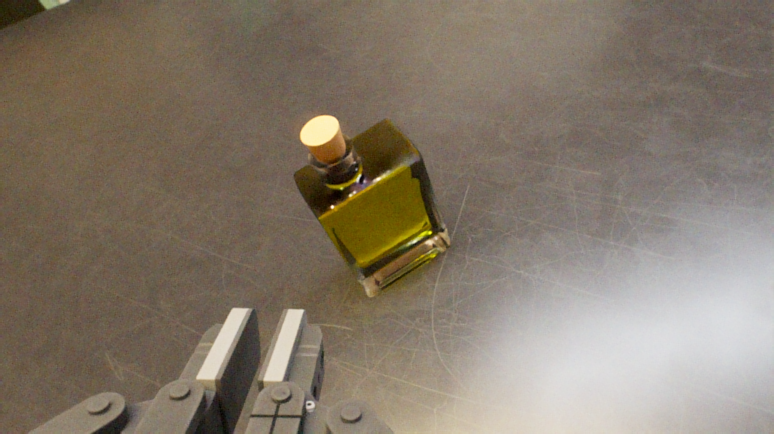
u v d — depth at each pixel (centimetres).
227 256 50.3
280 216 51.5
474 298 40.9
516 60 55.3
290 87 63.3
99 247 56.1
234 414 15.5
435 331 40.2
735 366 33.2
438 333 40.0
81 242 57.3
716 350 34.0
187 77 71.0
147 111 68.9
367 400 38.5
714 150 42.7
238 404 15.8
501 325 39.1
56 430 12.4
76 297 52.7
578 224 42.2
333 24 68.8
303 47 67.5
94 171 64.4
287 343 15.7
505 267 41.7
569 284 39.5
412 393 37.9
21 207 64.3
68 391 46.2
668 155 43.6
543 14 58.5
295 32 70.1
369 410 13.1
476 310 40.3
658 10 53.9
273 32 71.7
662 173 42.8
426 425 36.3
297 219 50.6
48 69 84.5
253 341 17.5
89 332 49.5
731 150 42.2
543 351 37.1
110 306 50.7
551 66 53.4
